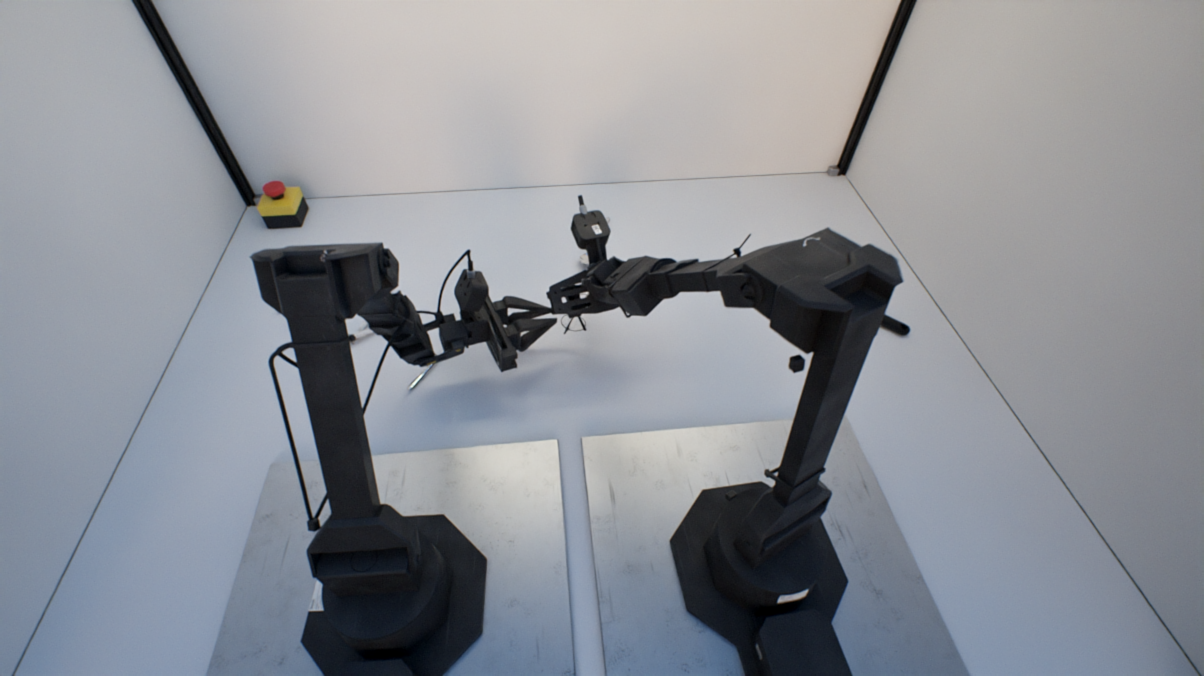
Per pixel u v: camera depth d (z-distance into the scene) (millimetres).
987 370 912
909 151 1063
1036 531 742
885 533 726
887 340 960
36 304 683
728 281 435
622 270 684
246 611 656
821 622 605
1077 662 641
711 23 1024
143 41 907
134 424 827
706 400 874
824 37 1065
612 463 787
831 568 687
